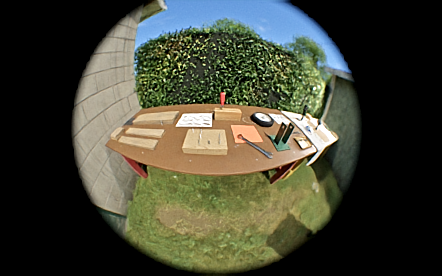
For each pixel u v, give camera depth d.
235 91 0.875
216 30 0.490
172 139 0.454
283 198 0.599
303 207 0.327
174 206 0.588
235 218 0.525
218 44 0.592
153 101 0.920
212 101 0.991
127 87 0.541
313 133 0.539
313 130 0.596
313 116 1.063
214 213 0.572
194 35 0.499
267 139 0.479
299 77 0.626
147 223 0.259
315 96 0.779
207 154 0.388
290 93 0.806
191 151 0.377
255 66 0.730
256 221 0.449
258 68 0.733
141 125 0.558
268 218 0.439
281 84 0.804
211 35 0.515
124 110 0.575
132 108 0.719
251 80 0.836
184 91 0.901
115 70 0.256
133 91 0.672
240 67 0.746
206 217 0.537
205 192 0.769
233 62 0.722
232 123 0.613
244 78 0.827
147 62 0.555
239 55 0.658
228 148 0.423
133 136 0.434
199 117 0.668
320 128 0.664
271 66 0.676
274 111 0.895
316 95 0.744
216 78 0.834
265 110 0.882
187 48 0.597
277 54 0.568
